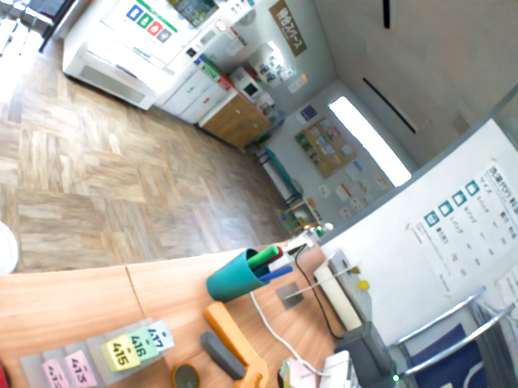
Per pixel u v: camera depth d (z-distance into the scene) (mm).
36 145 1180
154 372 228
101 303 236
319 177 4868
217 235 2294
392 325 1016
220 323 337
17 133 1089
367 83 3497
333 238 1225
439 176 1010
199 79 2911
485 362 724
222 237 2343
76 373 143
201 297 372
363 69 3388
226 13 1963
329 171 4776
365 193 4401
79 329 196
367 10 2054
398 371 949
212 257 466
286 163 5241
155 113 2809
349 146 4633
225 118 3682
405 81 2476
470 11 935
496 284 792
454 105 1854
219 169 3377
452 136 2241
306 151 5053
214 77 3023
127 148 1955
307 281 790
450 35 1285
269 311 498
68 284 217
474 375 573
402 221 1075
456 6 1016
